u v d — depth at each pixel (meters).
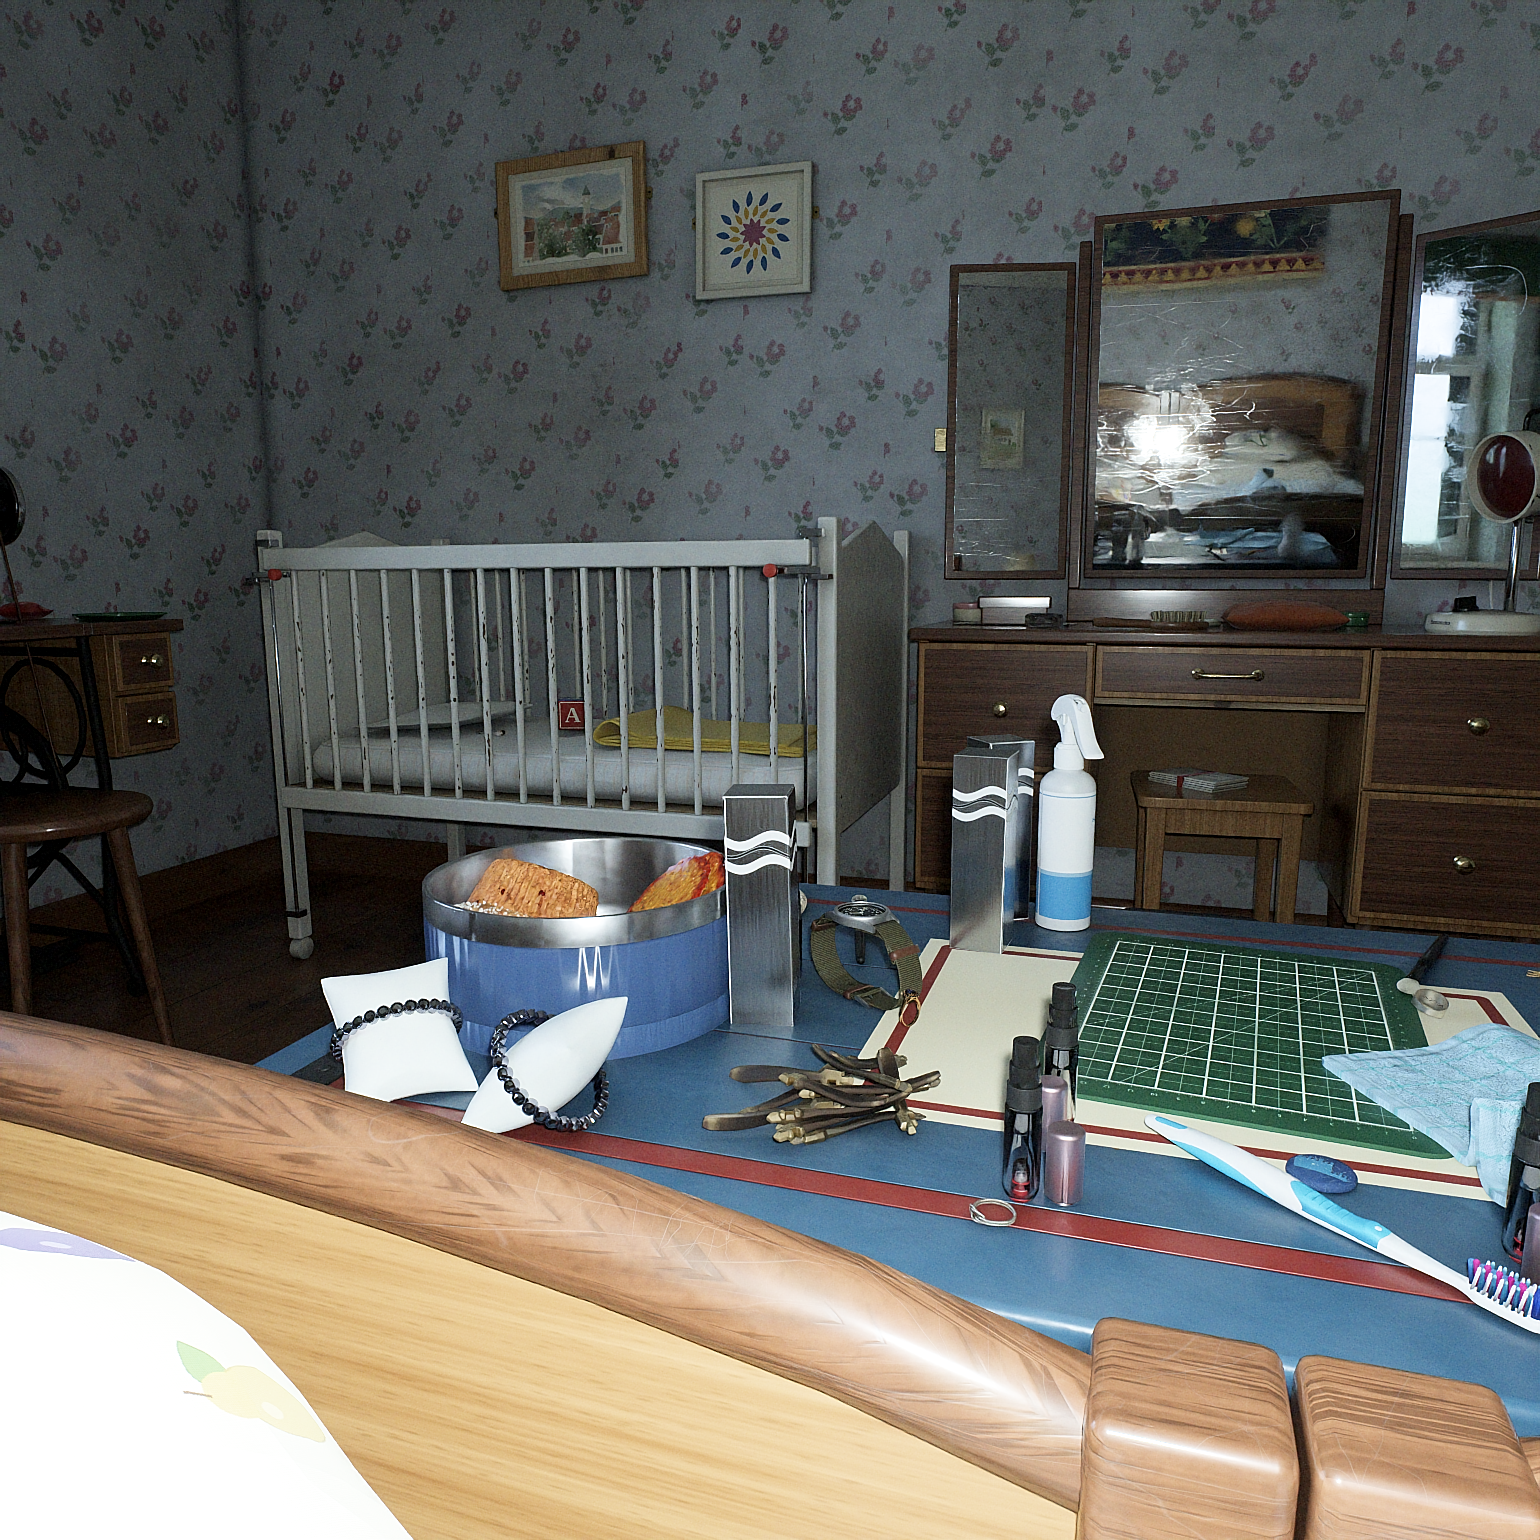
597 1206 0.319
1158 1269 0.465
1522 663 1.822
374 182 2.843
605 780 2.171
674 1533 0.327
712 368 2.640
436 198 2.795
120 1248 0.384
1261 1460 0.257
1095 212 2.323
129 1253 0.383
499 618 2.869
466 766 2.271
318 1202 0.344
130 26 2.596
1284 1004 0.737
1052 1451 0.278
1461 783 1.879
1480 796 1.881
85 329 2.536
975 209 2.397
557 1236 0.317
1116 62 2.265
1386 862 1.937
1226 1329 0.427
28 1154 0.392
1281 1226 0.491
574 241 2.688
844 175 2.472
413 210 2.821
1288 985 0.772
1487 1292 0.435
